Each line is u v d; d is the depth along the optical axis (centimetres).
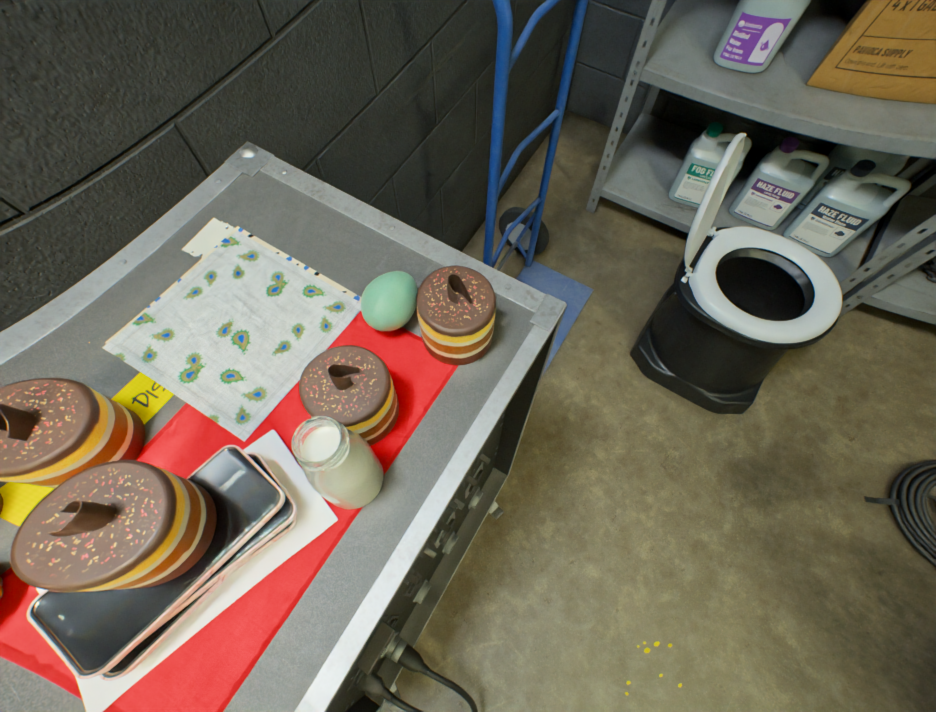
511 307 59.7
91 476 37.5
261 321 57.7
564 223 194.5
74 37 58.6
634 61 145.6
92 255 67.8
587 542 143.9
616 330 174.3
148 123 66.3
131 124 64.8
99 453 46.6
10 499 49.5
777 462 155.3
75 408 45.2
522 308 59.6
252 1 71.6
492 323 52.4
